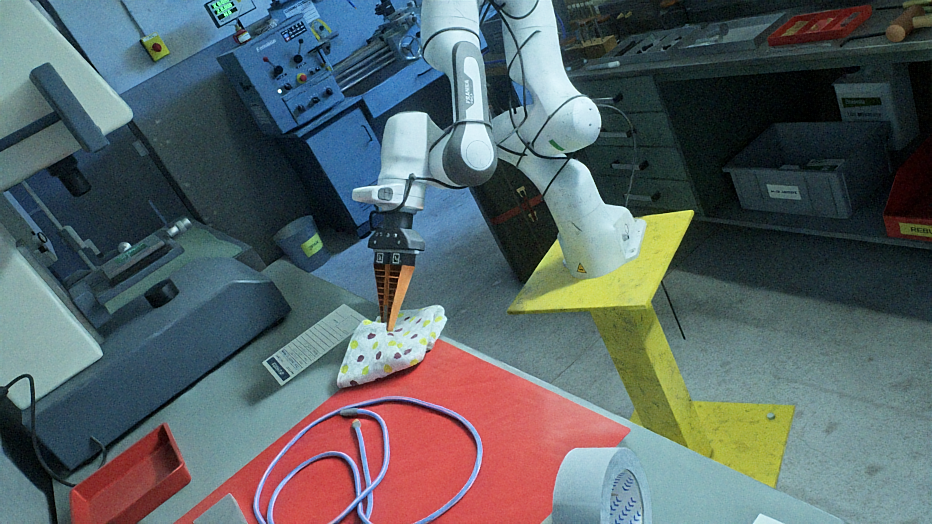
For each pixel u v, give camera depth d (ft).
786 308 7.387
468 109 4.154
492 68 10.370
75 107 4.045
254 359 5.081
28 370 4.734
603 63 7.890
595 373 7.856
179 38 14.326
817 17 6.178
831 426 5.950
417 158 4.239
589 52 8.357
